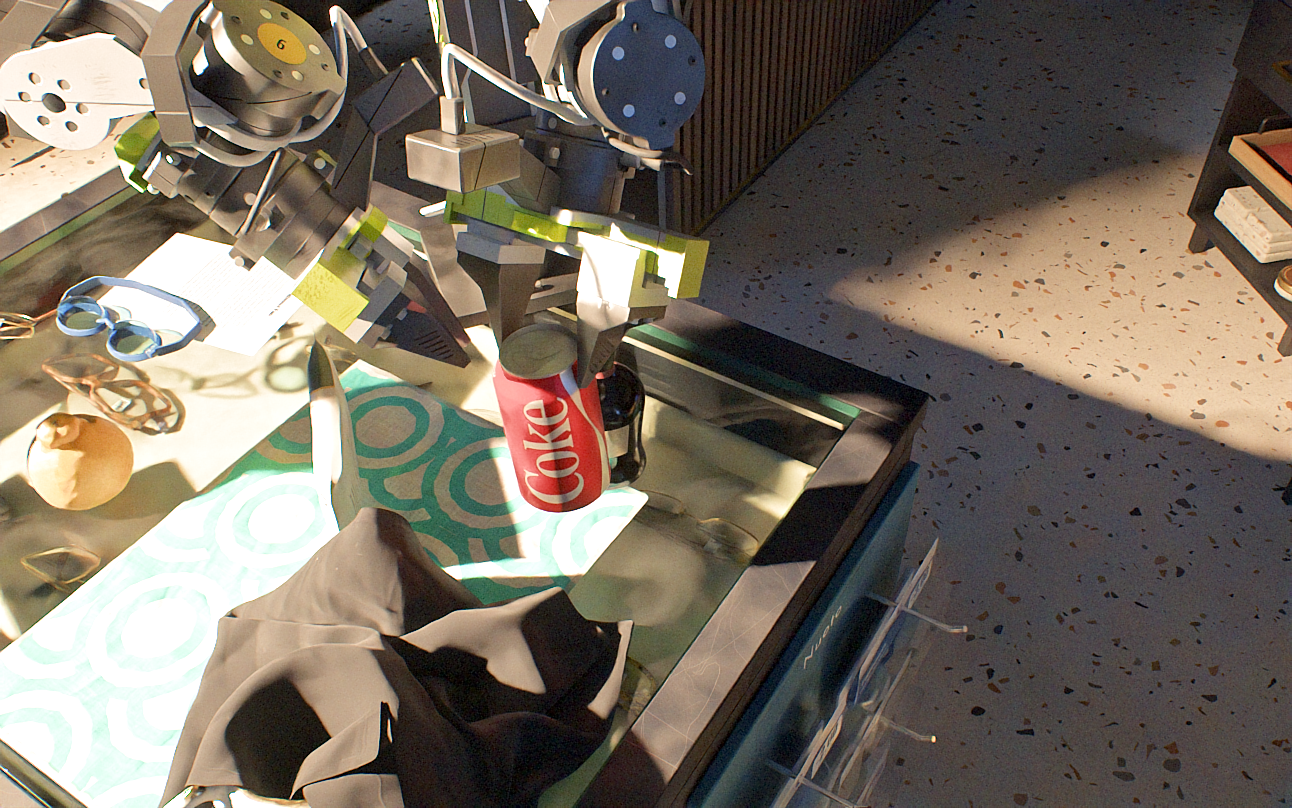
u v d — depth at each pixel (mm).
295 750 635
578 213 628
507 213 681
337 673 634
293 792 586
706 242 618
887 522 894
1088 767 1614
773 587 778
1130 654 1747
